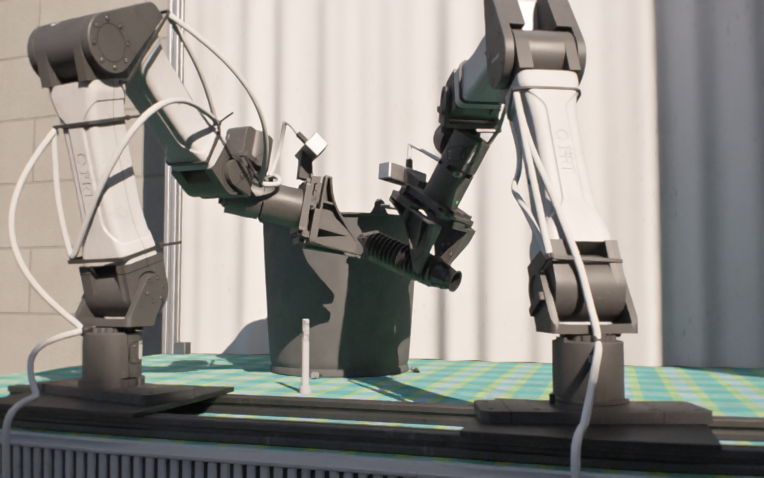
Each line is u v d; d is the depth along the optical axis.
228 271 1.708
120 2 2.230
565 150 0.722
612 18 1.480
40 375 1.247
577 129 0.739
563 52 0.775
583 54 0.778
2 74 2.357
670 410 0.638
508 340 1.500
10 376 1.227
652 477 0.558
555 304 0.658
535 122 0.739
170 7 1.735
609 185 1.467
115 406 0.729
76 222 2.234
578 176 0.711
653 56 1.446
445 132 1.093
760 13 1.391
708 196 1.405
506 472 0.583
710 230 1.402
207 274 1.717
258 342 1.680
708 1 1.427
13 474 0.701
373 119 1.622
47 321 2.246
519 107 0.739
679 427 0.612
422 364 1.429
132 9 0.798
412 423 0.778
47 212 2.269
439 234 1.125
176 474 0.647
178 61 1.725
